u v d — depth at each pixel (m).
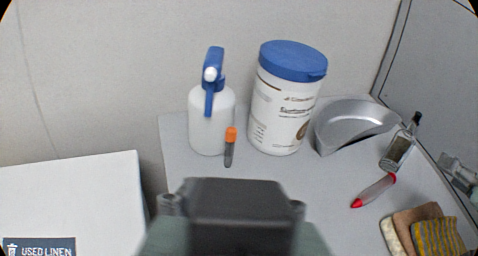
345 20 0.511
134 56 0.435
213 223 0.072
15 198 0.335
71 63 0.397
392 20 0.542
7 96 0.370
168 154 0.453
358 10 0.501
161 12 0.400
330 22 0.506
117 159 0.442
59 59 0.382
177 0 0.394
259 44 0.497
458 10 0.344
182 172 0.428
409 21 0.490
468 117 0.380
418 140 0.531
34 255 0.275
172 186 0.405
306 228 0.109
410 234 0.342
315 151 0.496
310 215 0.391
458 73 0.390
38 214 0.329
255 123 0.455
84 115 0.474
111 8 0.364
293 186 0.430
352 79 0.635
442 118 0.454
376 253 0.343
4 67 0.332
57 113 0.447
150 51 0.439
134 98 0.490
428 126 0.497
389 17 0.533
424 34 0.458
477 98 0.351
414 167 0.488
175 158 0.448
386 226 0.363
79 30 0.365
